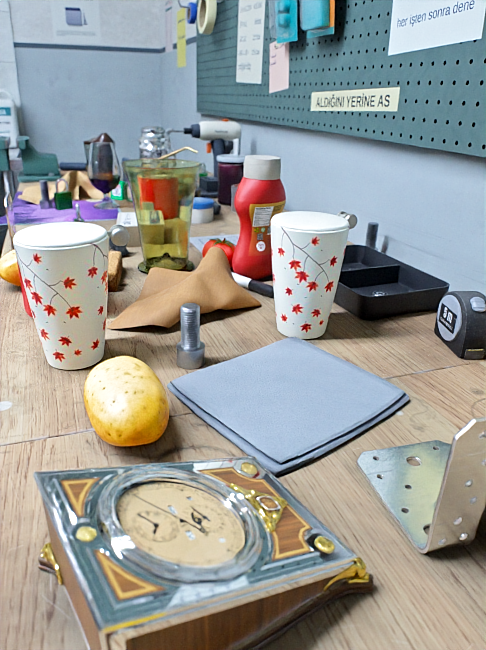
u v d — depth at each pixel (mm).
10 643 257
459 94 671
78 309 482
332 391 472
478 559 315
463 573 305
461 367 546
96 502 260
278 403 449
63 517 242
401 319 661
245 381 484
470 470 287
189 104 2022
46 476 268
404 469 387
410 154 814
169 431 428
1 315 635
